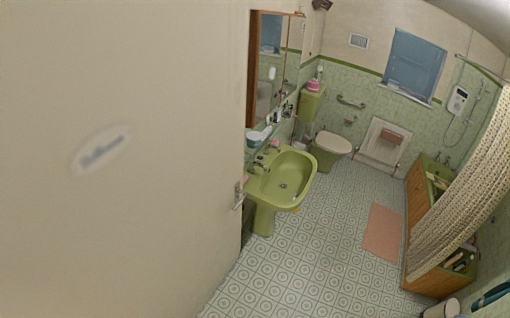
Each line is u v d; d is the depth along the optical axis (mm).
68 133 237
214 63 488
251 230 1872
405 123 2011
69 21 160
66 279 275
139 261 502
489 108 1102
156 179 470
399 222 1890
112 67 264
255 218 1728
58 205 248
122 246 425
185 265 786
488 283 537
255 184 1248
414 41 1449
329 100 2452
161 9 284
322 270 1567
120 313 466
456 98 1354
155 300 650
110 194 355
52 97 192
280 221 1969
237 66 584
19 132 157
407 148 2157
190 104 478
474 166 797
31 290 184
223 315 1278
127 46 269
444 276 943
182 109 461
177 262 713
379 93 2020
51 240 240
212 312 1291
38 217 211
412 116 1906
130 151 370
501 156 499
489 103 1076
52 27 142
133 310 530
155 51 324
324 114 2609
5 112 127
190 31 371
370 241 1747
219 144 678
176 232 636
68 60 191
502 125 491
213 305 1337
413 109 1854
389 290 1327
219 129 642
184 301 933
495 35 481
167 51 348
